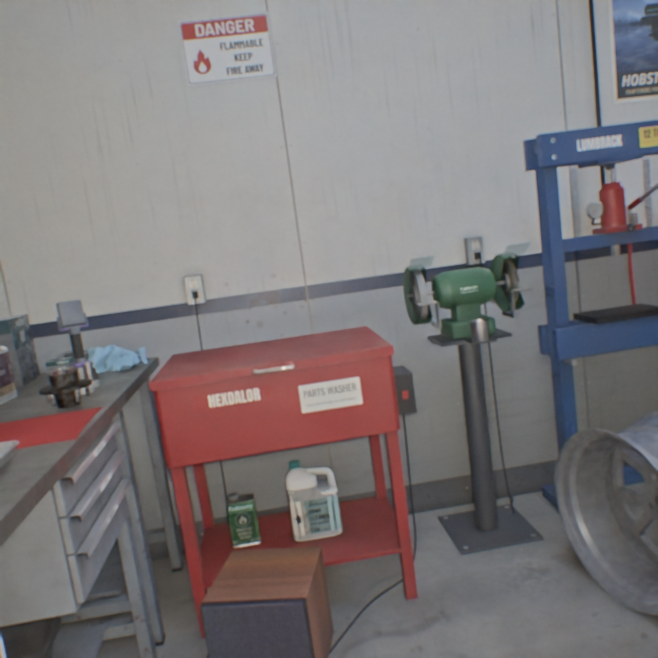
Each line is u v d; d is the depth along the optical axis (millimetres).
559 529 2573
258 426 2061
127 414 2686
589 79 2713
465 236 2745
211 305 2664
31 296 2579
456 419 2853
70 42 2469
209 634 1769
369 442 2629
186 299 2649
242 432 2058
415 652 1946
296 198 2644
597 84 2680
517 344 2837
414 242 2724
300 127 2607
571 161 2367
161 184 2577
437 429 2849
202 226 2617
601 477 2287
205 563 2278
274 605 1727
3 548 1400
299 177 2634
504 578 2278
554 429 2912
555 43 2677
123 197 2567
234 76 2549
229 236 2634
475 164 2708
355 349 2081
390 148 2659
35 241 2553
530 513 2743
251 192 2620
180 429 2034
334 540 2321
